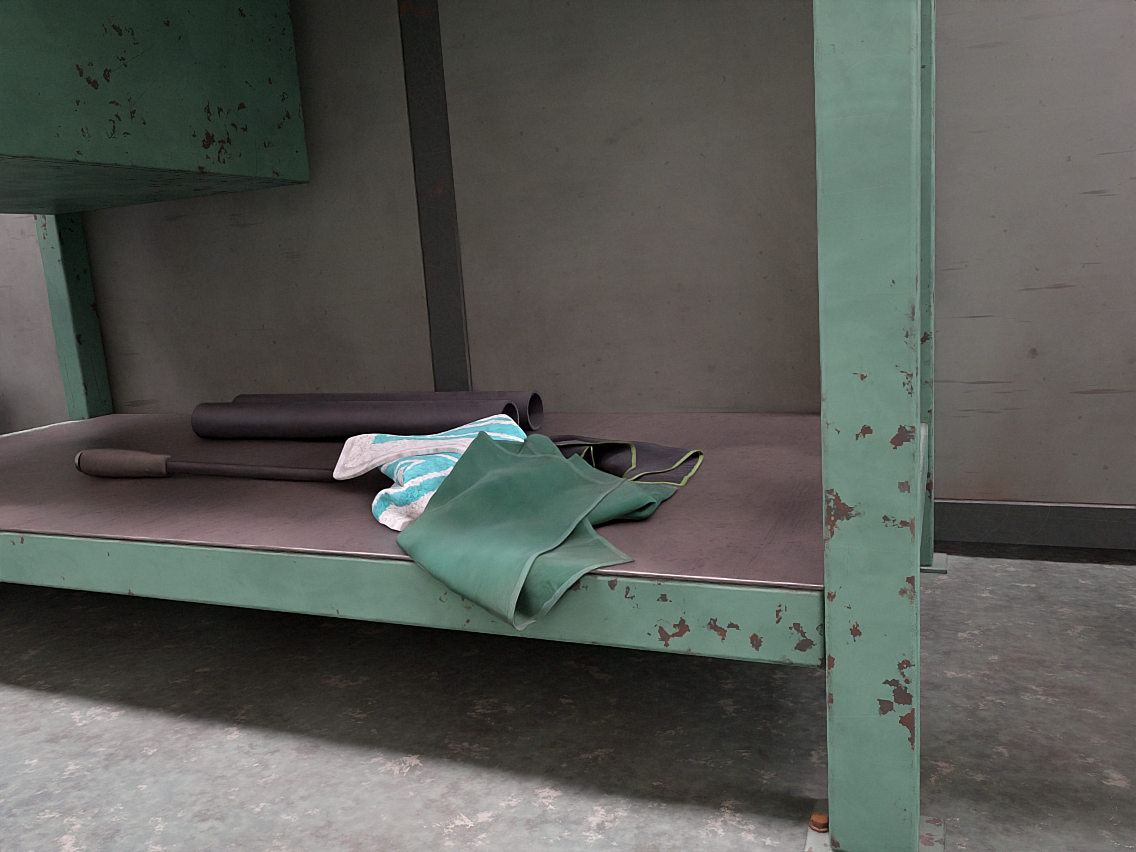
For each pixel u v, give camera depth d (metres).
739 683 0.775
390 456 0.784
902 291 0.465
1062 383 0.967
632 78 1.080
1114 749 0.637
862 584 0.503
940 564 1.010
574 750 0.686
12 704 0.835
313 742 0.726
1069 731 0.664
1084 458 0.973
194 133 1.023
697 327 1.109
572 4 1.091
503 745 0.701
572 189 1.136
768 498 0.707
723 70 1.039
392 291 1.267
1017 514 1.008
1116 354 0.943
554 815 0.607
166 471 0.943
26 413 1.610
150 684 0.856
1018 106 0.933
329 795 0.650
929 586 0.961
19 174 0.942
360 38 1.210
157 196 1.247
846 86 0.457
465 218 1.202
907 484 0.483
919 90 0.468
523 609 0.589
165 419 1.397
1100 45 0.896
